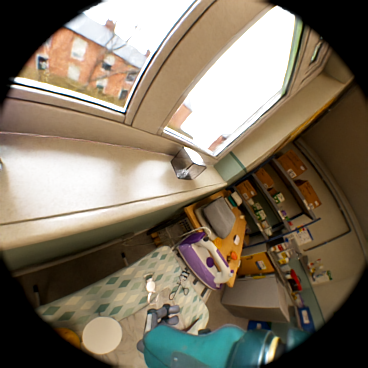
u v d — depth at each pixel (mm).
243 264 1287
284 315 392
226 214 596
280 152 1300
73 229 73
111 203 123
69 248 196
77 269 413
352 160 392
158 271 226
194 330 140
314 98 247
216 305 832
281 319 402
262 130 474
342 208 649
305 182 877
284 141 543
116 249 715
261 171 1310
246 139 544
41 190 61
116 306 112
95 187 118
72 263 413
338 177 668
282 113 382
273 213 1415
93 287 113
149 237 1016
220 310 797
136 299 145
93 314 77
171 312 89
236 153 596
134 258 768
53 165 82
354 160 369
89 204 100
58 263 323
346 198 613
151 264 229
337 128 419
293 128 360
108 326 61
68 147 109
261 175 1311
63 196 79
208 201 791
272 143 448
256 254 1168
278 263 944
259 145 498
